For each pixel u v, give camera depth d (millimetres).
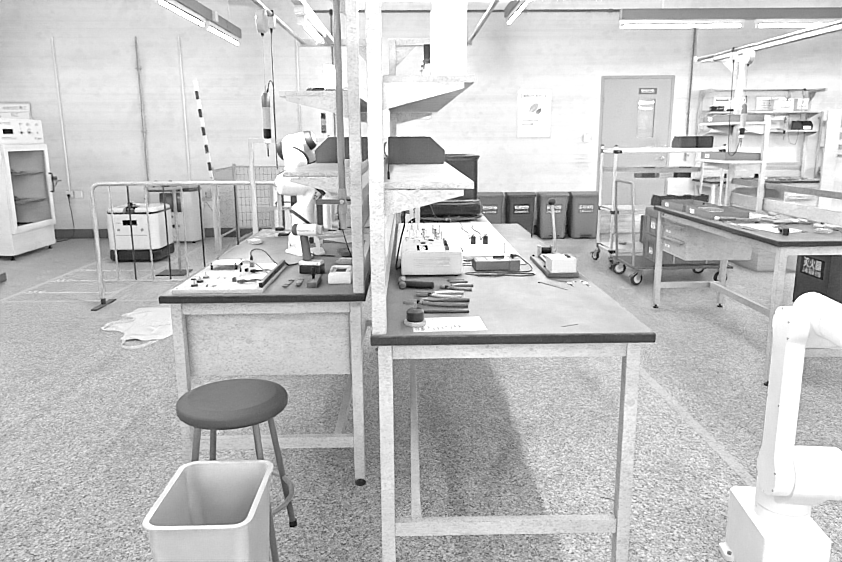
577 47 8832
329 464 2828
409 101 1779
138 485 2670
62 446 3012
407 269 2651
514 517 2058
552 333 1891
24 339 4613
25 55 8711
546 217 8841
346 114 2365
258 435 2059
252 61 8783
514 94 8936
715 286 5217
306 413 3350
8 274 6810
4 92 8798
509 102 8955
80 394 3619
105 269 7037
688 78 8942
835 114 5329
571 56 8853
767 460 1902
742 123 4329
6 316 5210
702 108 9024
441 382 3758
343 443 2622
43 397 3582
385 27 8732
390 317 2067
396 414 3331
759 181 4674
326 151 3146
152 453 2939
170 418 3302
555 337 1889
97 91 8819
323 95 2372
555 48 8829
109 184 5327
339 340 2584
